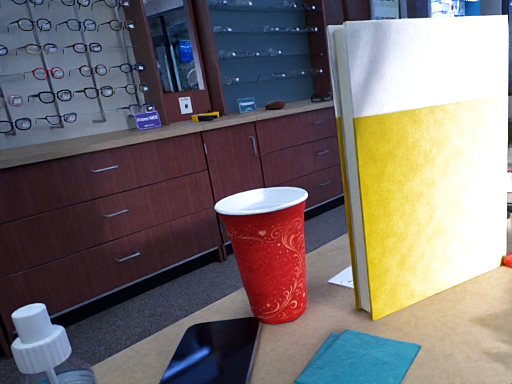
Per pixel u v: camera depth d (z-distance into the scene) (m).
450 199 0.407
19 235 1.728
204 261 2.474
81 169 1.869
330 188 3.105
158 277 2.274
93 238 1.939
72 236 1.873
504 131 0.429
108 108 2.343
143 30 2.284
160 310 2.034
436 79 0.369
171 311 2.015
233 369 0.329
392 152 0.361
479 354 0.332
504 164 0.439
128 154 2.010
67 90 2.049
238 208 0.414
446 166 0.396
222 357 0.345
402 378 0.312
